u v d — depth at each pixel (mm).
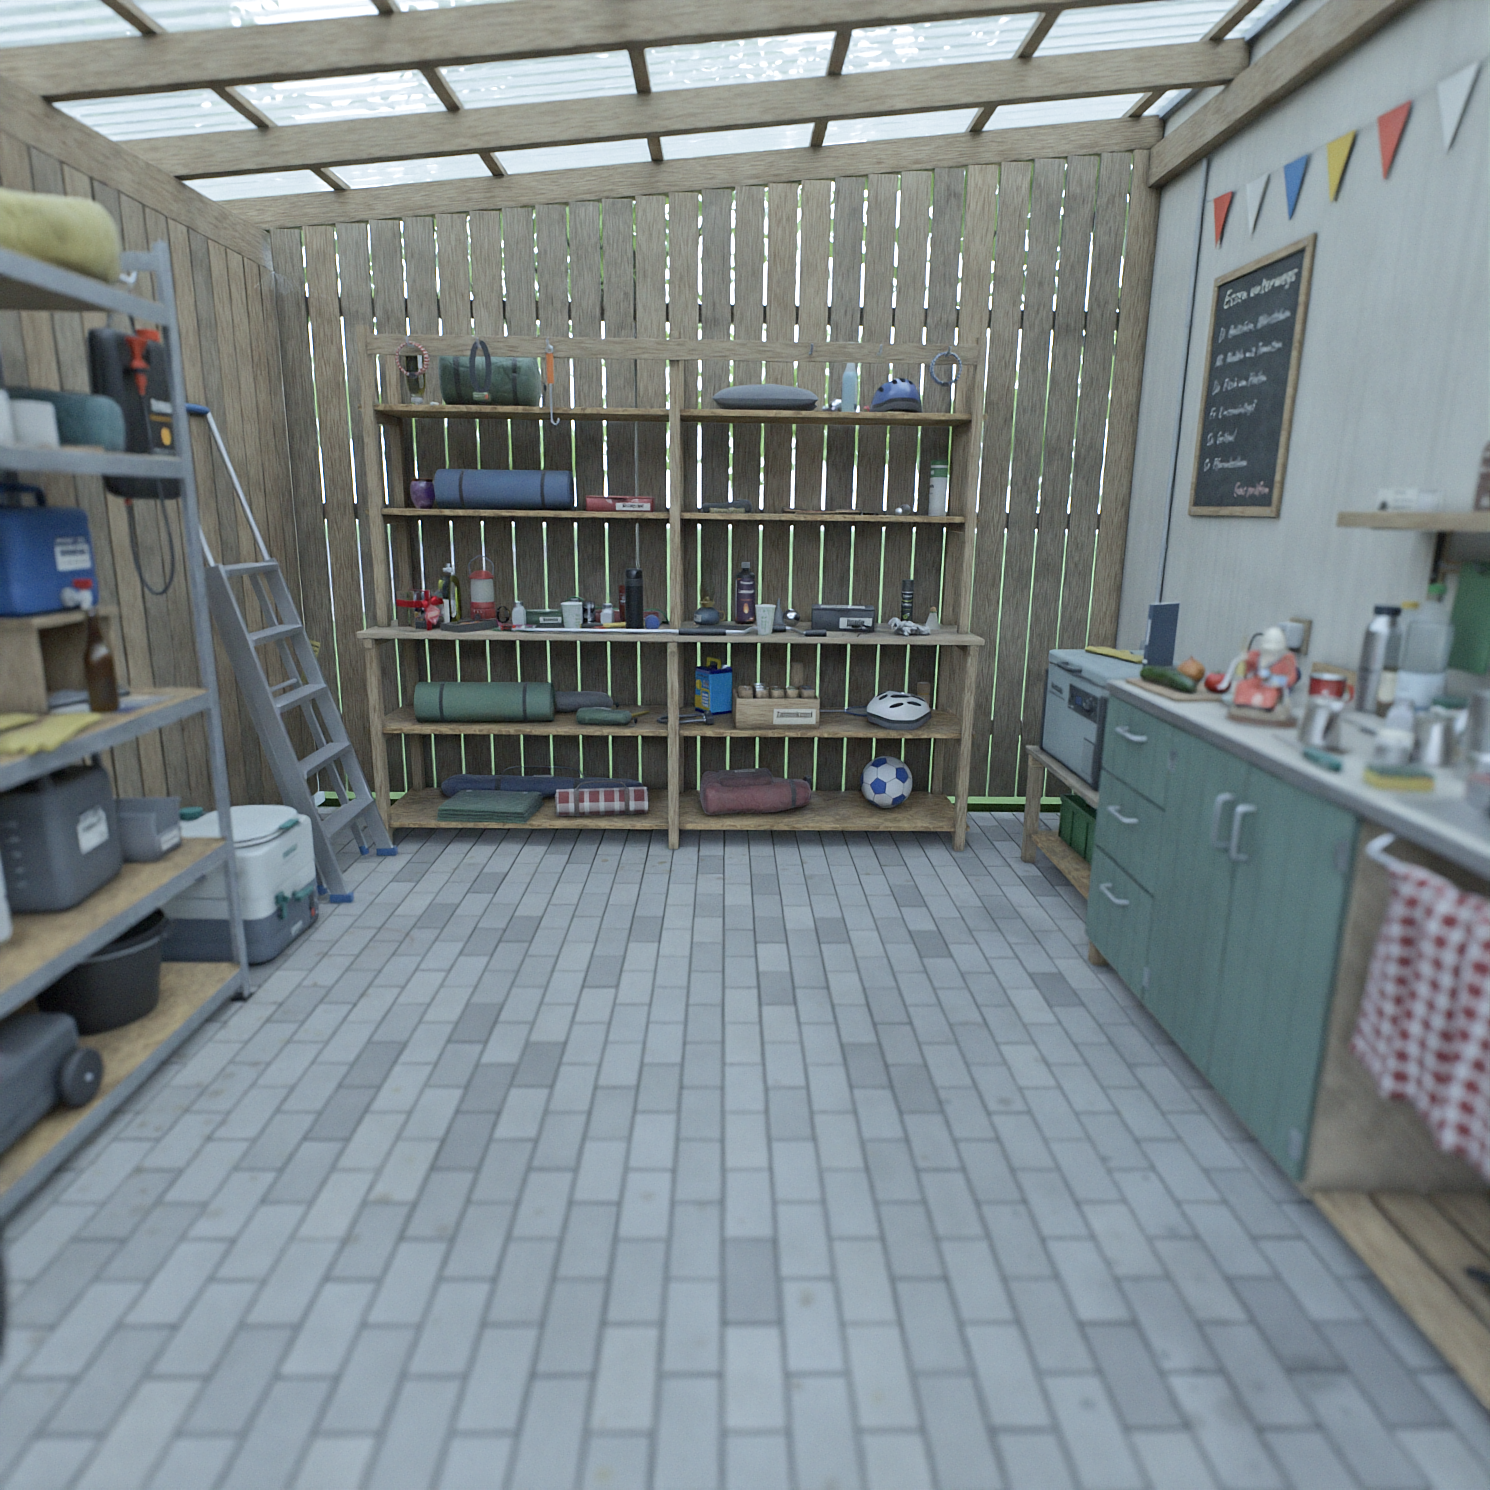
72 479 2745
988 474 4173
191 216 3377
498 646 4301
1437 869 1754
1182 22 3172
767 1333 1652
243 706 3733
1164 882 2482
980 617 4313
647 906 3401
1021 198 3930
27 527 2157
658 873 3712
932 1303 1720
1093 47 3317
